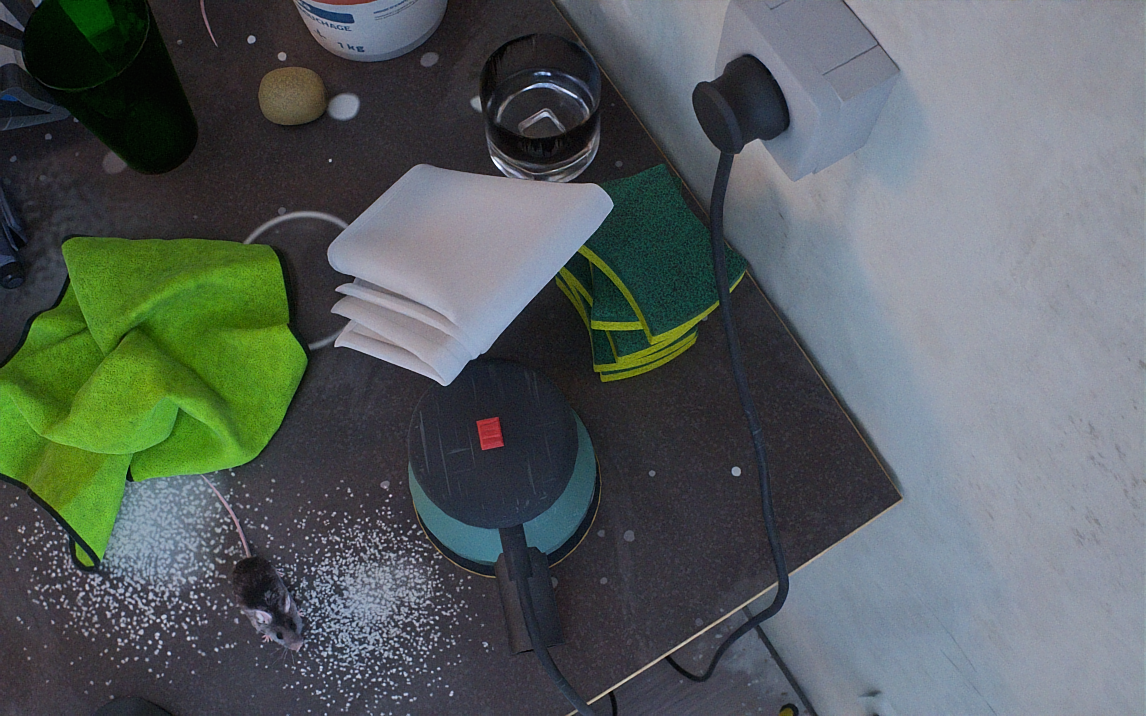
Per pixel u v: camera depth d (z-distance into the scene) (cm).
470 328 59.1
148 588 74.5
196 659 73.3
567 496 70.0
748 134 52.0
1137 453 48.1
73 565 74.9
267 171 82.9
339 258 76.3
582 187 62.0
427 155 83.1
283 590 73.3
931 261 56.7
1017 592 68.3
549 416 63.2
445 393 63.6
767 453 77.0
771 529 71.4
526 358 78.9
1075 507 56.0
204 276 76.9
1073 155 41.6
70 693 72.5
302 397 78.1
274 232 81.5
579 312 79.4
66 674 72.9
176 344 78.7
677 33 70.2
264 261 78.4
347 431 77.5
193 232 81.6
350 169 82.8
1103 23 36.1
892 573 89.1
